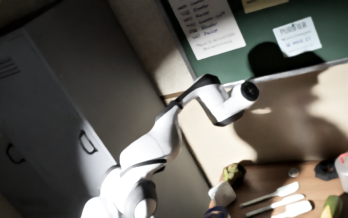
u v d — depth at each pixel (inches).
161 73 62.69
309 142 60.04
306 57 50.64
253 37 51.74
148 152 39.73
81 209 65.91
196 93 44.48
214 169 72.61
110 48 56.43
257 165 66.97
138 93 60.63
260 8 48.79
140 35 59.47
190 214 68.17
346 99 52.95
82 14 52.41
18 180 68.11
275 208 56.76
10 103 53.92
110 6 58.19
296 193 57.37
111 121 53.93
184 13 53.40
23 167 64.35
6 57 47.89
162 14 54.53
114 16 58.55
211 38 54.27
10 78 50.28
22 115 54.66
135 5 56.38
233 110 44.13
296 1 46.57
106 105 53.58
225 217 50.57
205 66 57.73
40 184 65.87
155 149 39.97
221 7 50.74
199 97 45.09
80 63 50.50
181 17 53.98
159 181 61.61
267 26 50.00
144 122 60.73
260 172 65.06
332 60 49.53
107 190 41.43
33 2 63.57
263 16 49.35
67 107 49.55
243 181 65.10
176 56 59.37
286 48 50.85
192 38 55.46
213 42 54.55
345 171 50.32
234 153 67.89
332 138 57.92
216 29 53.07
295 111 57.39
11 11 66.80
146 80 63.17
